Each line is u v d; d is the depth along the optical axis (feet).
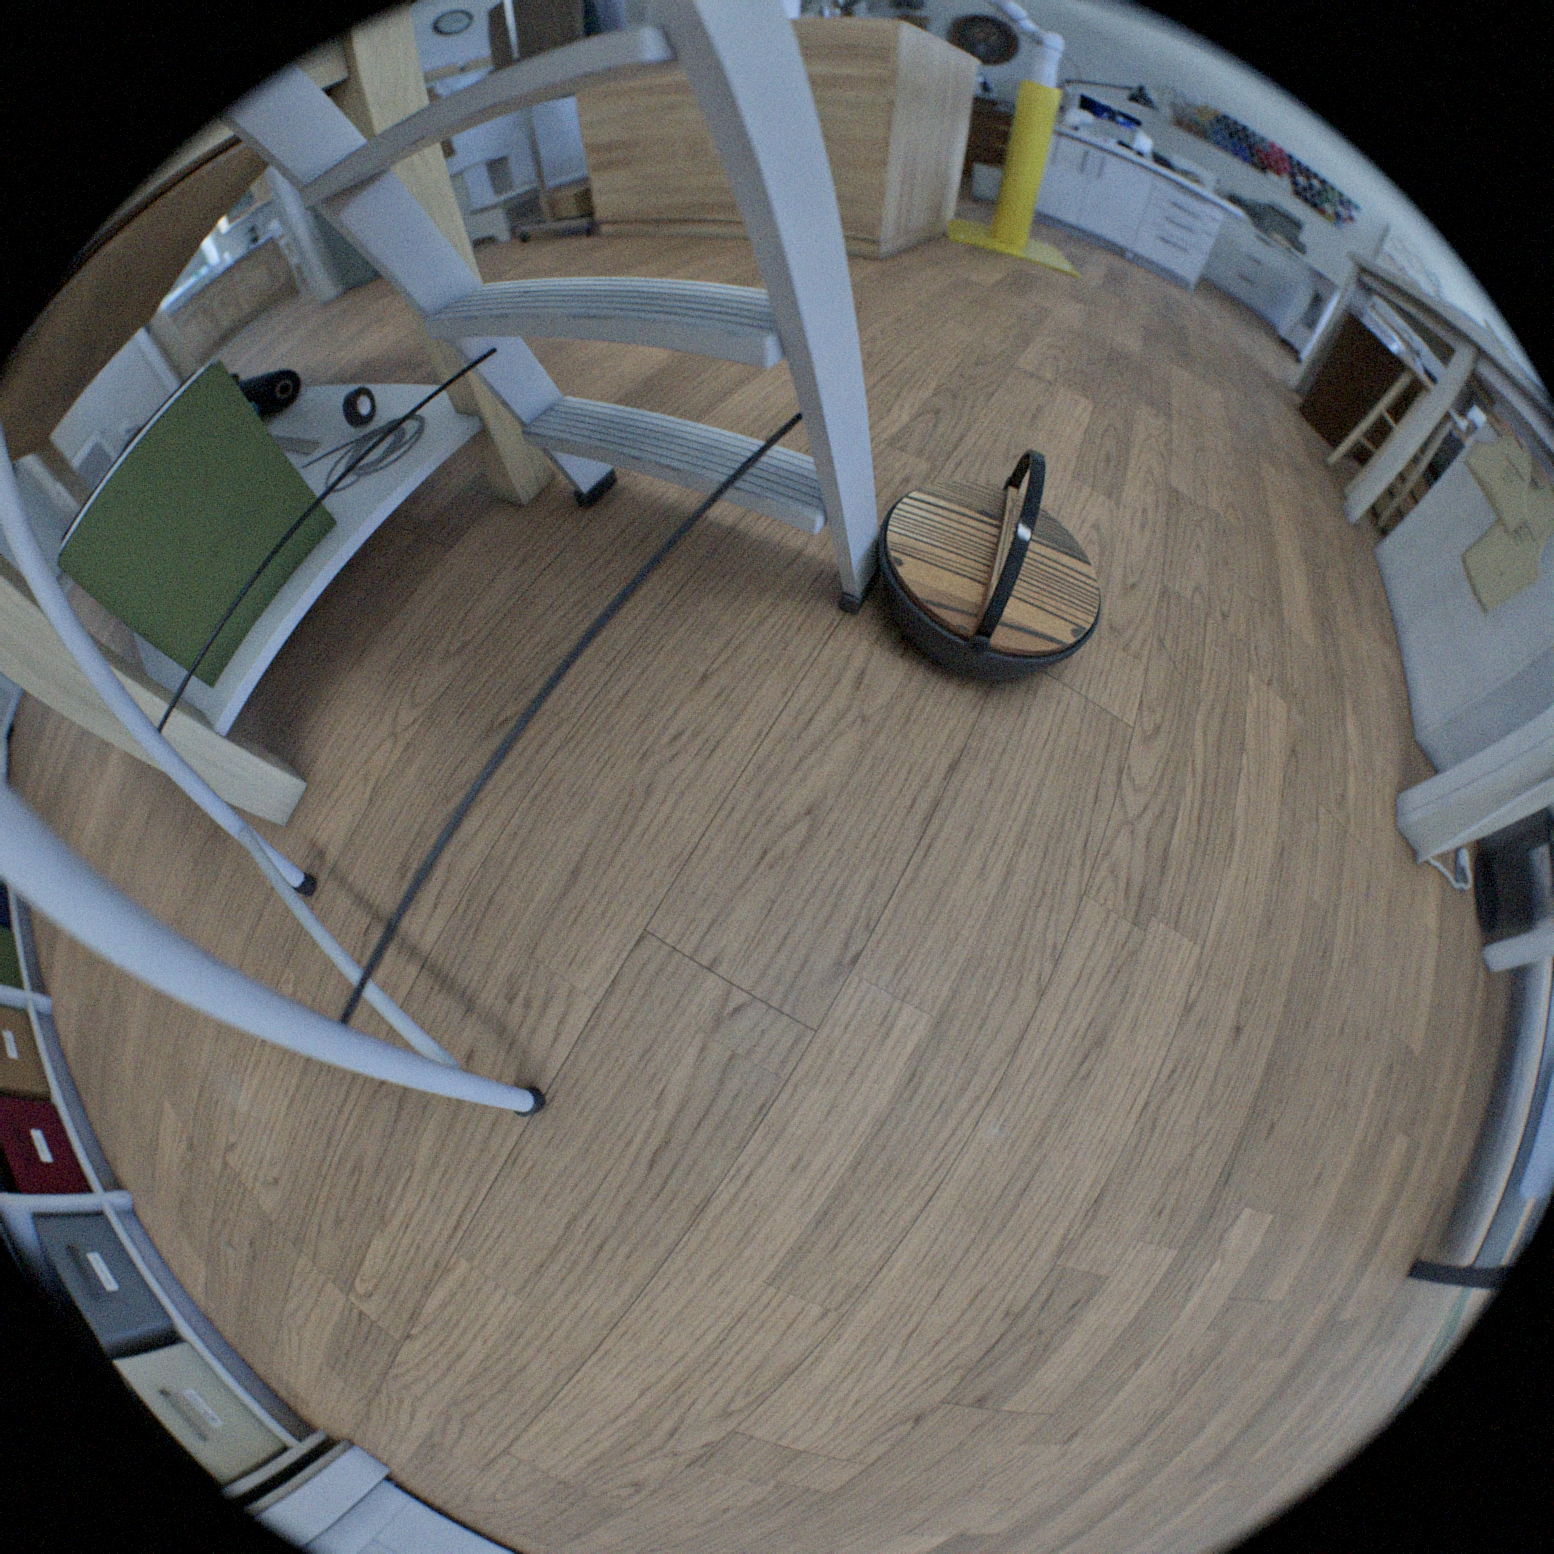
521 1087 1.553
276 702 2.024
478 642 2.063
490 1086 1.170
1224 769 1.867
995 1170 1.452
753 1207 1.439
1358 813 1.791
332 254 4.126
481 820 1.830
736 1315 1.302
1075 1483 0.759
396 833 1.816
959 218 4.533
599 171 3.022
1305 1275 1.026
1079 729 1.918
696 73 0.211
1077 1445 0.902
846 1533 0.780
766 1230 1.412
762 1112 1.540
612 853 1.792
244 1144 1.366
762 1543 0.754
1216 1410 0.768
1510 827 1.281
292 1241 1.237
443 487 2.413
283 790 1.754
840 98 1.743
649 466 1.530
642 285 0.876
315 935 1.169
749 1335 1.272
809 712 1.939
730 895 1.749
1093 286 3.782
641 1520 0.813
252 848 1.244
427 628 2.100
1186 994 1.598
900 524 1.782
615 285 0.892
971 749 1.893
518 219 5.195
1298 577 2.283
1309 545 2.413
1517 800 0.765
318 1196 1.341
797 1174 1.475
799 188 0.462
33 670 0.447
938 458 2.384
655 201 3.394
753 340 0.773
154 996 1.535
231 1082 1.456
